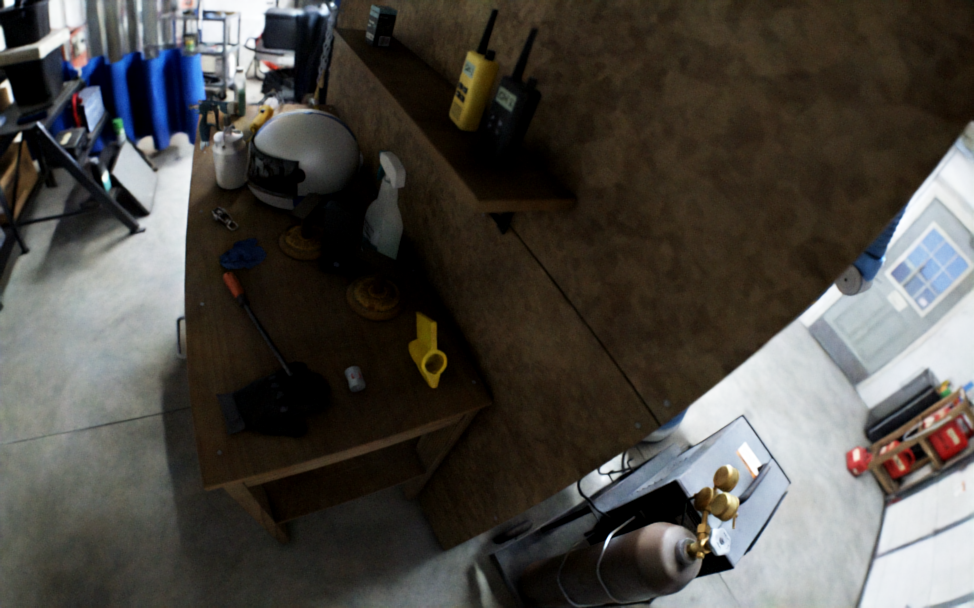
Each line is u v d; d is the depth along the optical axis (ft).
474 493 3.161
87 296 4.677
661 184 1.334
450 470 3.514
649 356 1.513
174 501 3.534
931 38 0.479
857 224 0.791
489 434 2.753
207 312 2.311
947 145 0.531
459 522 3.599
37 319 4.037
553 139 1.752
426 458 3.581
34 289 4.282
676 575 2.115
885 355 9.323
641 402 1.577
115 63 5.305
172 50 6.346
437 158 1.622
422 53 2.653
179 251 5.943
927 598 3.188
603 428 1.791
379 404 2.314
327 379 2.310
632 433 1.639
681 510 2.698
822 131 0.818
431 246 3.023
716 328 1.242
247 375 2.136
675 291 1.367
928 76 0.522
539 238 1.969
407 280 3.102
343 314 2.683
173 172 7.238
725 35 0.976
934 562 3.712
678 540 2.289
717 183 1.147
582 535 4.460
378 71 2.184
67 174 6.086
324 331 2.537
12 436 2.933
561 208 1.696
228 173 3.047
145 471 3.596
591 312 1.754
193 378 1.988
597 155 1.558
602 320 1.704
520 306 2.200
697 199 1.223
